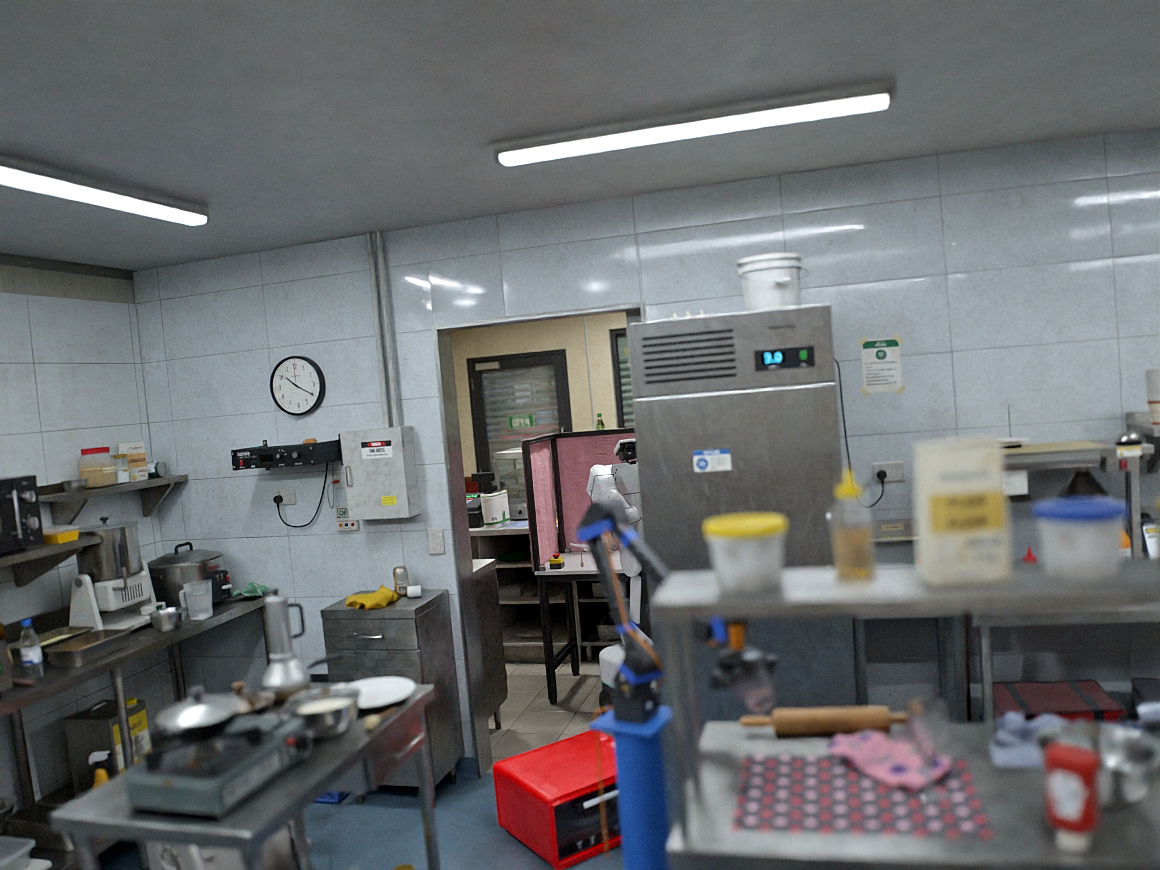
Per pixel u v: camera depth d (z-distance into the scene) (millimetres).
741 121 2476
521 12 1757
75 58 1744
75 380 3870
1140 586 1342
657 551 2917
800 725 1992
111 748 3400
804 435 2764
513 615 6171
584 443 5256
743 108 2474
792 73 2256
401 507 3835
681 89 2319
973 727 1951
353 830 3561
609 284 3641
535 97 2286
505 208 3635
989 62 2264
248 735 2001
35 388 3655
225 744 2020
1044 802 1583
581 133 2601
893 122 2790
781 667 2839
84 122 2121
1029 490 3279
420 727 2555
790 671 2833
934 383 3340
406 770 3668
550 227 3687
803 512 2783
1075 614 2727
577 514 5308
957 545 1456
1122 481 3190
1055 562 1432
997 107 2692
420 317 3872
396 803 3784
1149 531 3035
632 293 3619
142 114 2114
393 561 4001
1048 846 1436
